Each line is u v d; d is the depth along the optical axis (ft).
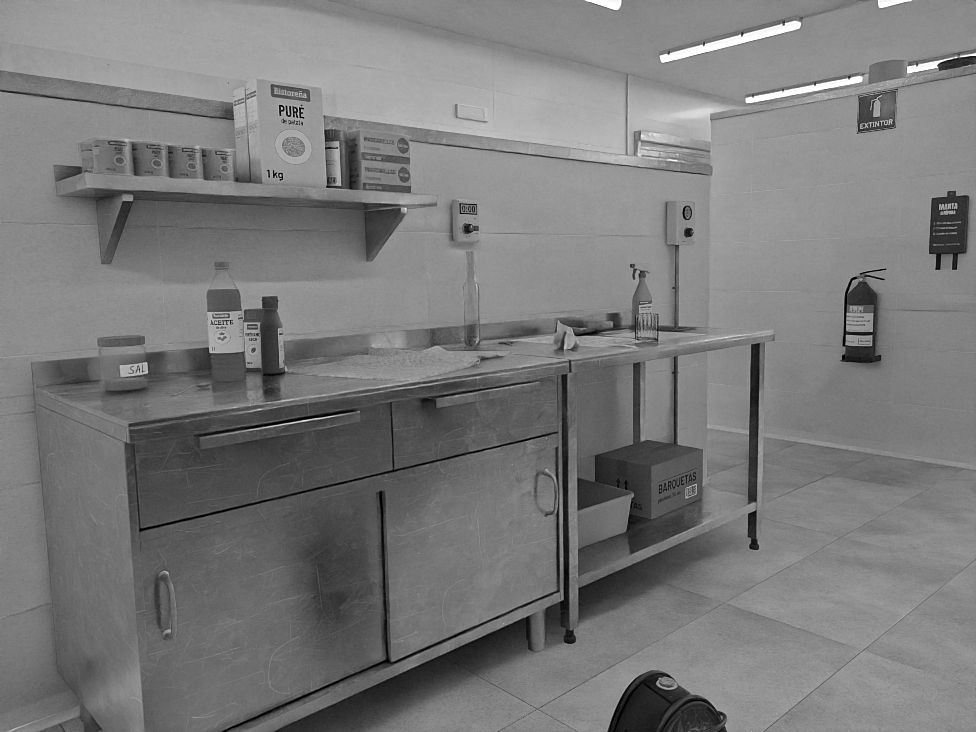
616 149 24.102
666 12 18.370
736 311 16.998
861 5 18.281
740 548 10.267
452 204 9.082
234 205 7.363
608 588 9.076
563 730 6.343
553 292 10.429
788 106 15.715
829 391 15.678
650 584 9.168
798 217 15.799
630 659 7.450
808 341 15.892
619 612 8.450
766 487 13.002
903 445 14.758
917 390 14.486
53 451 5.943
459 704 6.746
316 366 7.035
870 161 14.702
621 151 24.273
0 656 6.345
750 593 8.878
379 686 7.063
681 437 12.758
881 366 14.906
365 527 6.085
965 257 13.715
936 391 14.255
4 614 6.339
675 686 5.265
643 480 9.482
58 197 6.371
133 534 4.809
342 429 5.764
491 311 9.690
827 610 8.424
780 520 11.343
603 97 23.507
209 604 5.273
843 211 15.145
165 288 6.991
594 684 7.021
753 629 8.015
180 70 15.090
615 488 9.203
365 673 6.136
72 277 6.481
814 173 15.483
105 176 5.842
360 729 6.418
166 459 4.909
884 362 14.860
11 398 6.253
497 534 6.976
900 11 18.818
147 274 6.878
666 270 12.132
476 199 9.388
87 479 5.359
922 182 14.096
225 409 5.042
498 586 7.034
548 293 10.365
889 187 14.503
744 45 21.336
